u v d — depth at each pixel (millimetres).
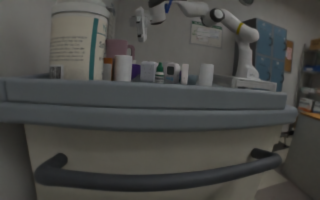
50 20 336
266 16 2064
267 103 259
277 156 232
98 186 164
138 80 568
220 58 2034
